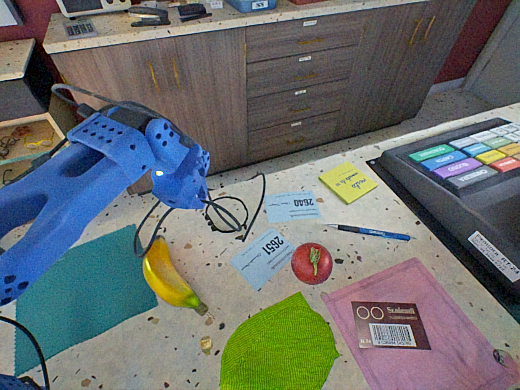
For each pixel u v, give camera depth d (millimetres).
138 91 1149
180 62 1128
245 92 1346
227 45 1150
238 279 380
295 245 415
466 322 343
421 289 370
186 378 305
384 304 355
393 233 417
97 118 205
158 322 343
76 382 302
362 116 1809
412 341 327
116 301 357
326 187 492
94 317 346
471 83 2426
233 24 1088
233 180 1752
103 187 181
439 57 1680
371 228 435
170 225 438
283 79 1374
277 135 1641
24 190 174
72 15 1047
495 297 361
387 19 1349
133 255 403
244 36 1149
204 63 1168
